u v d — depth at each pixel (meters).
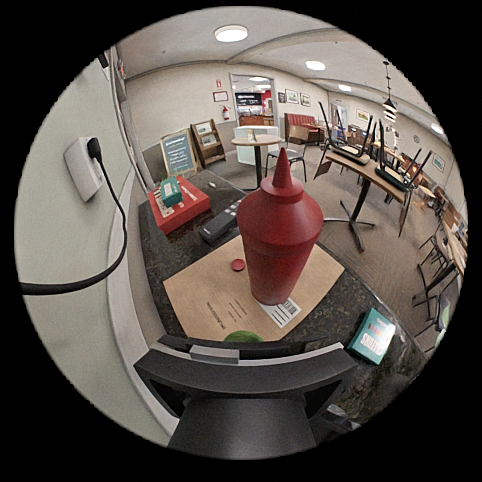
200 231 0.363
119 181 0.377
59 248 0.052
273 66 1.723
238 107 6.827
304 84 2.584
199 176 0.651
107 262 0.157
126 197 0.399
